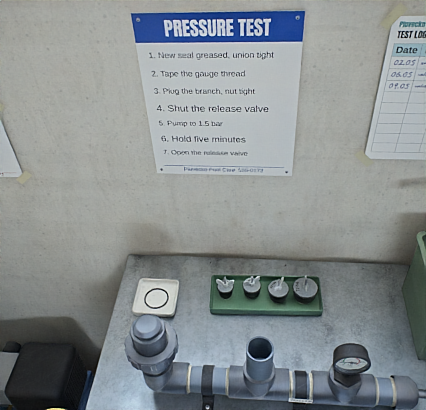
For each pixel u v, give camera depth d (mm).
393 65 865
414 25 814
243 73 904
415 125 945
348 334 1080
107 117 1012
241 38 858
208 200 1148
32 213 1237
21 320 1602
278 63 884
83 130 1041
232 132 998
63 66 939
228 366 1040
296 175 1070
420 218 1123
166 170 1085
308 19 832
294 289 1126
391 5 803
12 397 1332
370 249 1211
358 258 1238
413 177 1044
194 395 998
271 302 1148
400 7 796
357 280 1184
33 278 1432
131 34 881
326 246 1218
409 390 901
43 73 954
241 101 946
